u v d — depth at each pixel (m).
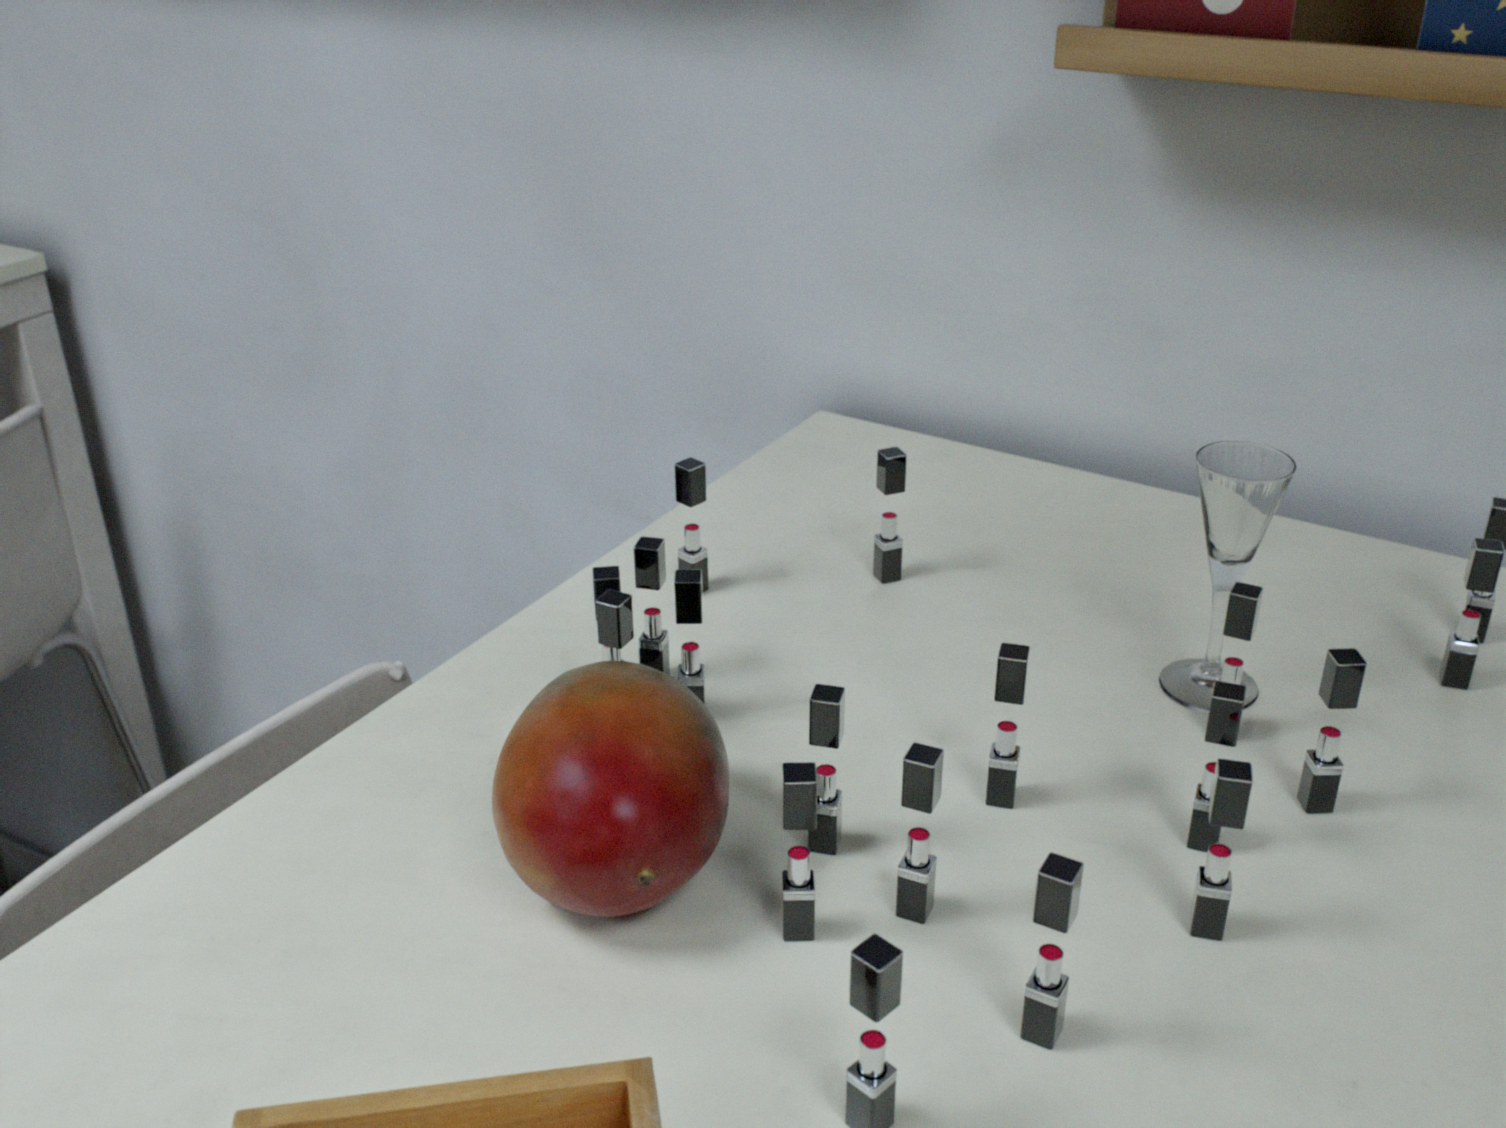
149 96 1.497
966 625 0.928
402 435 1.522
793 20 1.117
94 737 2.100
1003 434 1.177
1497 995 0.649
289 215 1.469
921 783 0.654
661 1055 0.623
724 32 1.150
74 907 0.912
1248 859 0.730
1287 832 0.748
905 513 1.065
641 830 0.643
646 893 0.656
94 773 2.145
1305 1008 0.644
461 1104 0.538
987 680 0.873
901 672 0.881
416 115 1.336
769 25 1.129
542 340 1.375
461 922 0.695
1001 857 0.733
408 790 0.784
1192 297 1.056
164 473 1.753
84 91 1.542
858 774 0.794
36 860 2.326
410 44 1.306
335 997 0.654
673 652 0.903
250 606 1.780
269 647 1.797
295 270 1.498
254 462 1.661
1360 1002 0.647
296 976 0.666
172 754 2.014
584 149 1.261
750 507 1.075
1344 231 0.986
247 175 1.475
